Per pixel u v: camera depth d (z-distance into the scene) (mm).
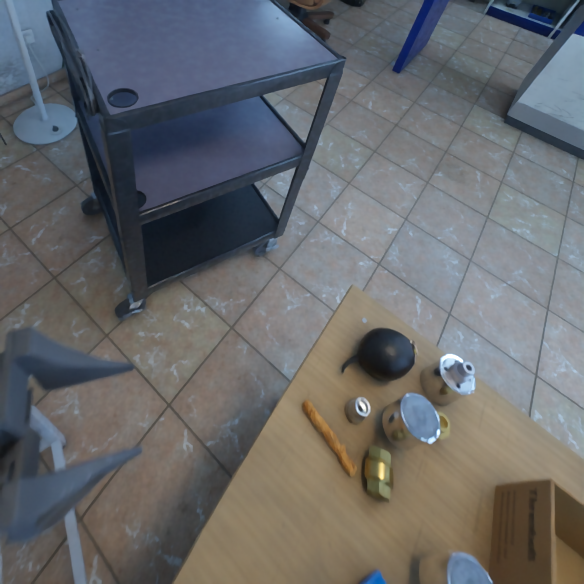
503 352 1624
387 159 2343
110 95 884
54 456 1138
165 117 898
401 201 2126
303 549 568
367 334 729
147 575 1099
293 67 1044
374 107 2688
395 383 727
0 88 2223
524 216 2153
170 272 1492
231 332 1549
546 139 2627
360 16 3645
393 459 649
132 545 1131
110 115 827
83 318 1522
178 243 1582
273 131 1420
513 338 1669
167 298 1614
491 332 1674
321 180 2166
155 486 1214
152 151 1285
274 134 1410
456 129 2623
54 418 1300
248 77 988
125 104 1430
